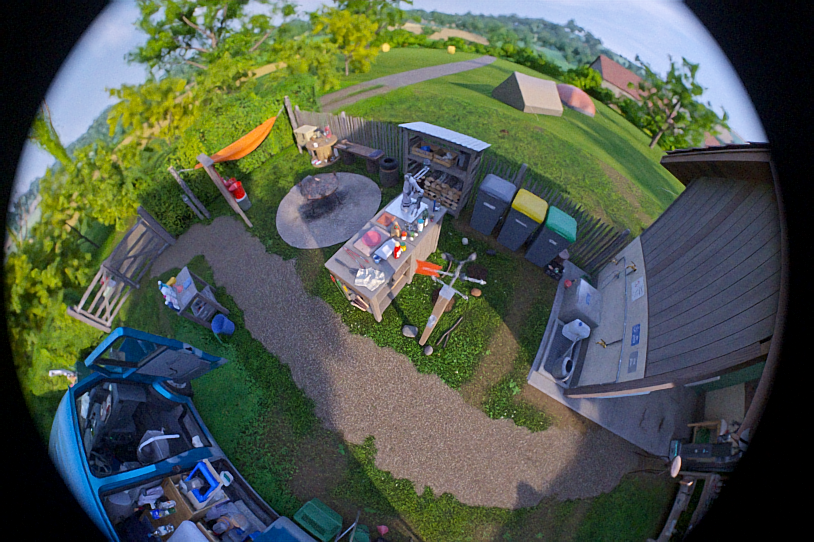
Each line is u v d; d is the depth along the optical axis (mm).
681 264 940
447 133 2609
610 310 1929
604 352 1679
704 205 671
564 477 1403
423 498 1511
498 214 2755
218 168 3768
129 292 2644
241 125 3538
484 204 2784
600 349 1777
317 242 3249
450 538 1189
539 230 2650
